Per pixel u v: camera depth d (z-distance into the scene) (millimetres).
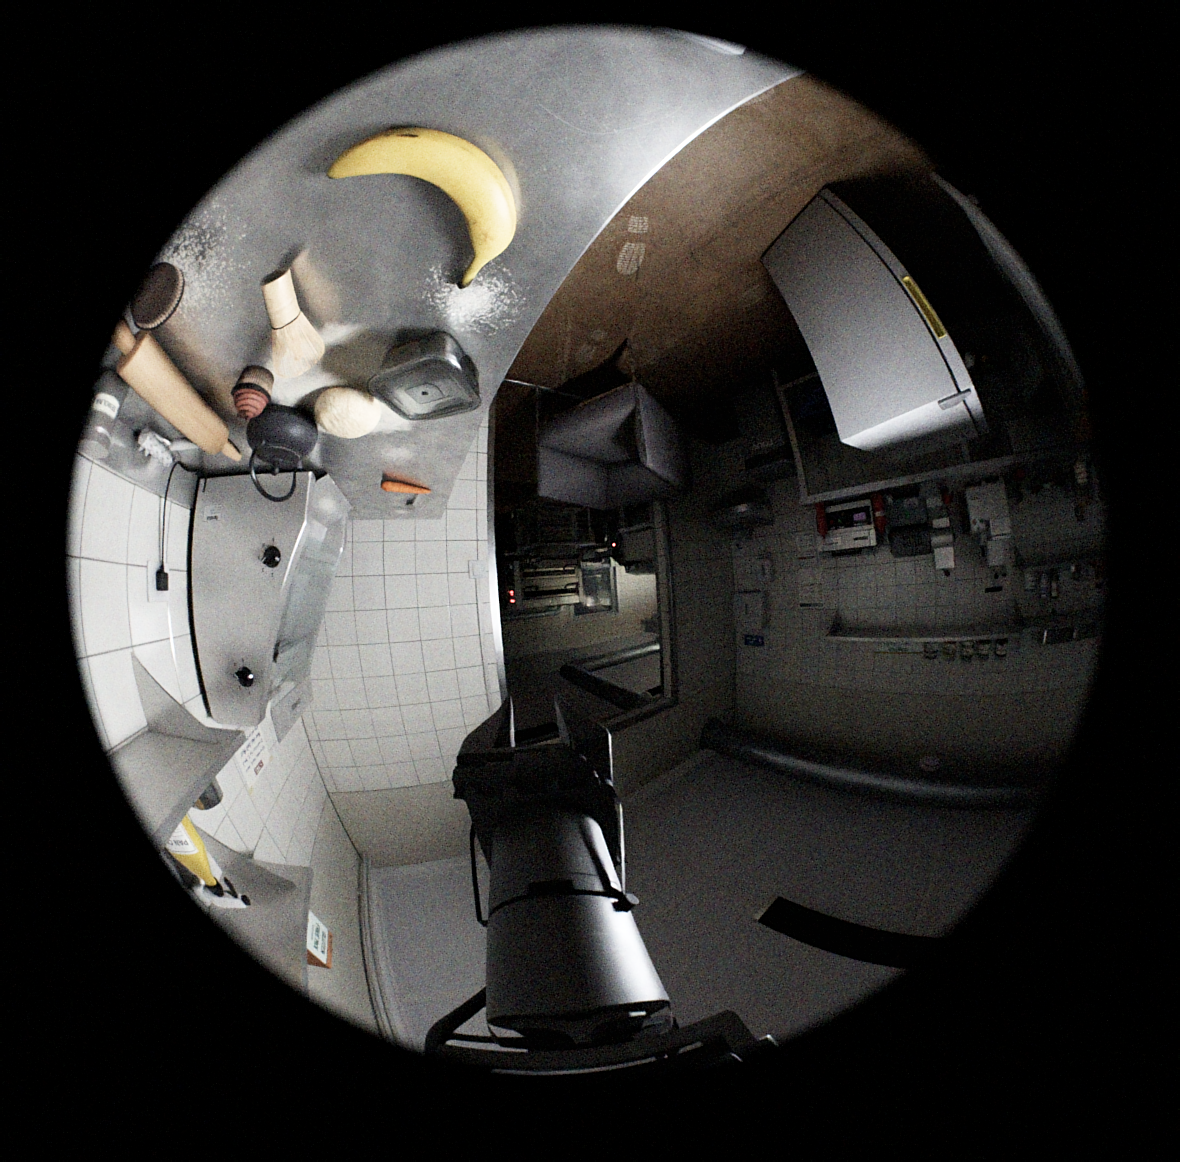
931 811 546
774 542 2161
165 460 155
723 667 2343
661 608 2138
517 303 240
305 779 658
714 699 2262
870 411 534
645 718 1838
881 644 1264
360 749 958
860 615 1544
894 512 1102
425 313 224
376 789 949
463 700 1269
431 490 822
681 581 2121
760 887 739
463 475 1379
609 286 970
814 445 1755
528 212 136
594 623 7061
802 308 640
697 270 850
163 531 185
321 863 437
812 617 1871
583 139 73
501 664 1392
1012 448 338
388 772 1005
